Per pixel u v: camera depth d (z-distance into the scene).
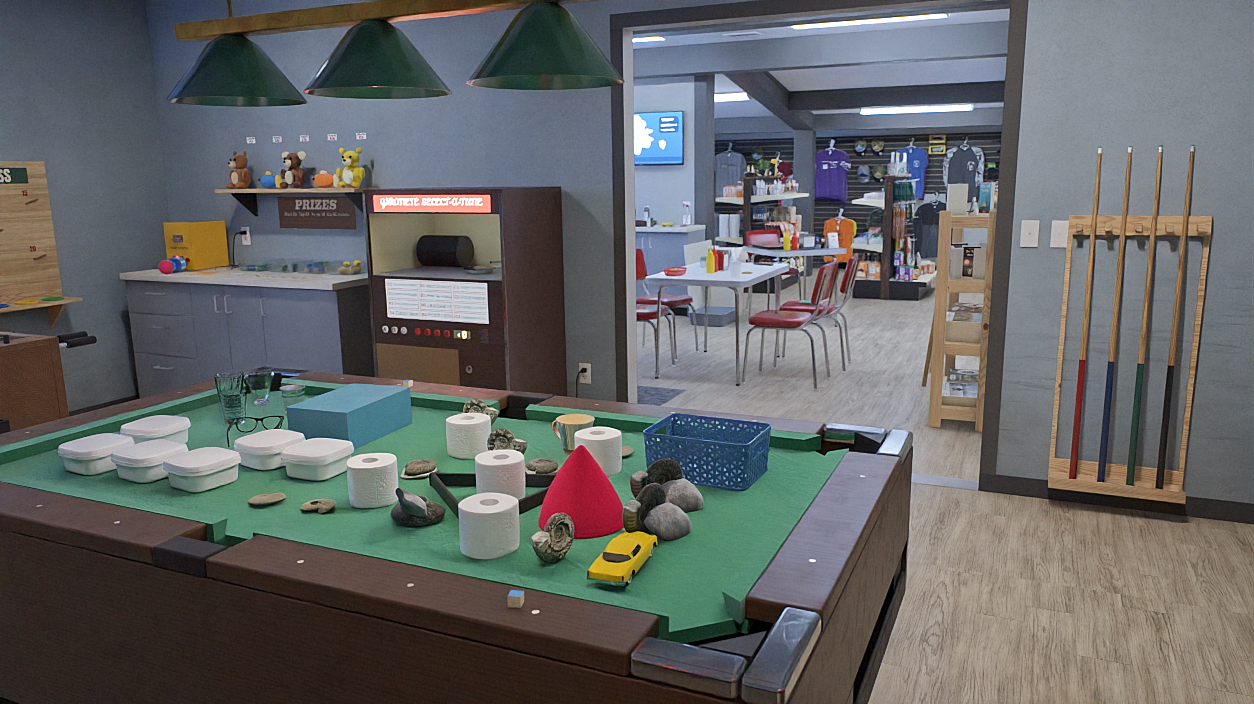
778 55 8.773
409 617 1.486
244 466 2.331
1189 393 3.790
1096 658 2.784
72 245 5.527
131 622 1.800
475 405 2.621
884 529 2.023
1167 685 2.634
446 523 1.930
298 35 5.393
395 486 2.055
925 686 2.648
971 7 5.849
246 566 1.637
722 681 1.263
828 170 13.194
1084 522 3.844
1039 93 3.832
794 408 5.746
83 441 2.328
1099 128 3.764
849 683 1.726
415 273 4.754
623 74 4.589
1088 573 3.364
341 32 5.260
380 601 1.507
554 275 4.818
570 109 4.747
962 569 3.413
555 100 4.773
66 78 5.422
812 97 10.978
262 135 5.653
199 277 5.321
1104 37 3.697
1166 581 3.290
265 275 5.351
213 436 2.606
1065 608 3.101
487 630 1.422
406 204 4.539
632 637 1.367
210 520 1.863
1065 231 3.882
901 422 5.394
